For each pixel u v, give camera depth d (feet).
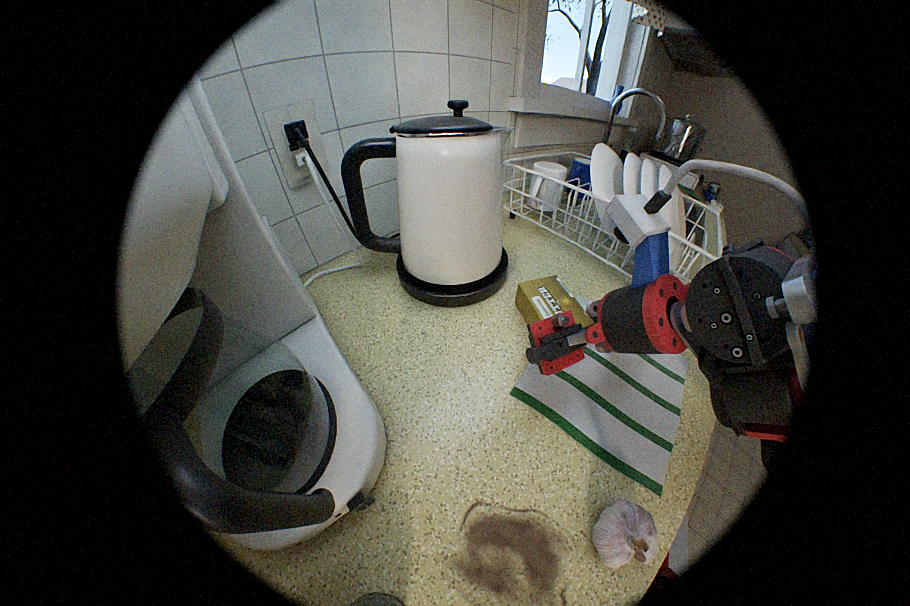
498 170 0.800
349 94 0.835
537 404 0.741
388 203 1.361
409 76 0.943
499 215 0.931
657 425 0.645
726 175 3.347
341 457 0.500
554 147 2.089
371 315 1.017
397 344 0.915
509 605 0.335
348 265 1.242
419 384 0.800
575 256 1.341
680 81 3.071
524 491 0.553
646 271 0.431
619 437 0.637
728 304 0.259
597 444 0.629
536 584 0.368
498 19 0.949
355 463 0.493
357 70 0.781
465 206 0.784
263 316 0.651
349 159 0.728
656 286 0.410
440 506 0.526
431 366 0.851
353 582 0.358
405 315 1.020
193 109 0.254
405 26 0.751
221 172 0.361
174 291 0.175
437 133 0.620
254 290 0.590
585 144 2.434
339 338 0.926
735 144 2.898
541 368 0.606
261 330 0.665
